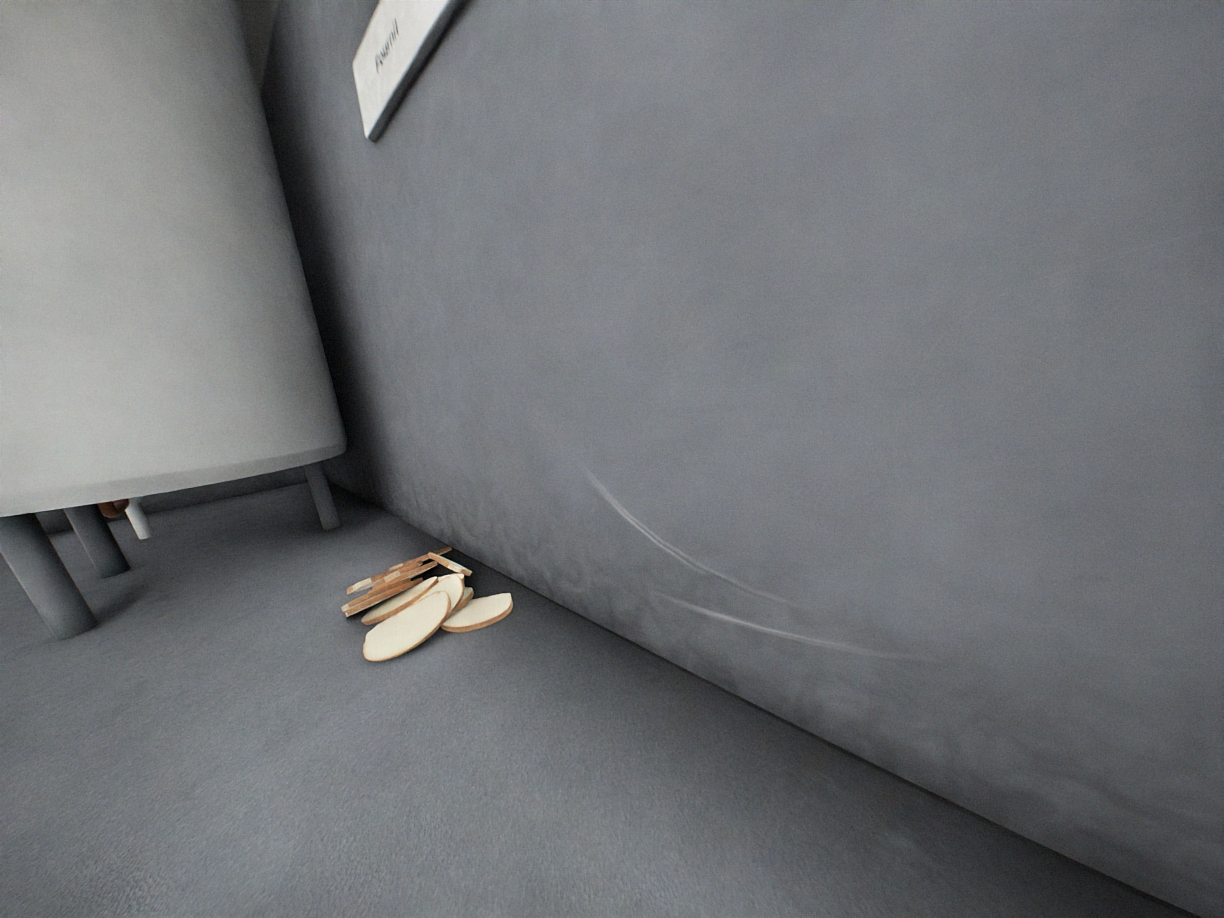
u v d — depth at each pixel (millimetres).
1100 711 153
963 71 134
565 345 317
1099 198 121
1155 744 143
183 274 405
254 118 511
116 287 356
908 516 184
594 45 229
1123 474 133
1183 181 109
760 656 267
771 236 193
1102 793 158
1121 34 109
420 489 659
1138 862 154
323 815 215
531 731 269
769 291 201
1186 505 125
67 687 321
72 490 346
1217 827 135
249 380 475
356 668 342
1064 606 153
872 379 180
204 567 582
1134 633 141
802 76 166
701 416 248
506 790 227
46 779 234
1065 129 122
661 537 301
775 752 242
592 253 273
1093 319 129
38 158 305
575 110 250
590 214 265
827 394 195
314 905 173
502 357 384
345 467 1035
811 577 226
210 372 432
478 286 380
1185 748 137
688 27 192
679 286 235
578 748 253
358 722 281
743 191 196
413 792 227
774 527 234
